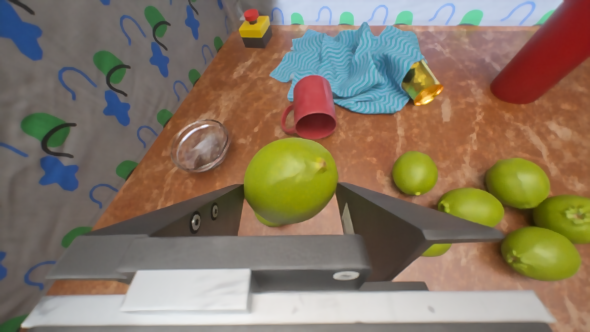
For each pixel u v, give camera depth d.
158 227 0.055
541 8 0.435
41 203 0.325
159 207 0.398
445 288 0.268
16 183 0.296
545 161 0.321
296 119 0.364
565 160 0.317
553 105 0.363
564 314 0.238
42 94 0.303
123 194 0.428
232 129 0.464
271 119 0.459
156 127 0.485
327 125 0.409
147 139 0.470
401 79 0.392
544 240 0.229
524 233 0.244
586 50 0.282
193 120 0.500
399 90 0.434
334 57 0.492
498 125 0.363
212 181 0.407
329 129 0.401
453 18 0.495
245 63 0.575
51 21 0.296
